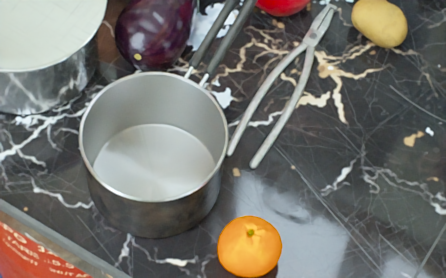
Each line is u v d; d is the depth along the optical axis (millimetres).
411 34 1393
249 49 1374
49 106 1312
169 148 1304
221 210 1275
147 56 1314
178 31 1314
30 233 1275
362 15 1363
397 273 1248
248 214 1274
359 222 1275
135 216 1215
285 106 1340
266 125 1327
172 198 1183
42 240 1272
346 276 1244
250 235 1207
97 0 1276
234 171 1298
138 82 1257
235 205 1278
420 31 1396
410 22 1401
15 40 1247
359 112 1340
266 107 1338
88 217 1265
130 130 1313
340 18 1400
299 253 1255
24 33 1251
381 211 1282
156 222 1222
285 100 1343
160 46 1307
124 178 1285
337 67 1367
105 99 1249
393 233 1270
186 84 1252
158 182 1284
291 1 1357
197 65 1271
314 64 1368
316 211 1279
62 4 1271
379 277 1245
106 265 1240
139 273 1237
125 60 1338
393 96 1352
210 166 1296
